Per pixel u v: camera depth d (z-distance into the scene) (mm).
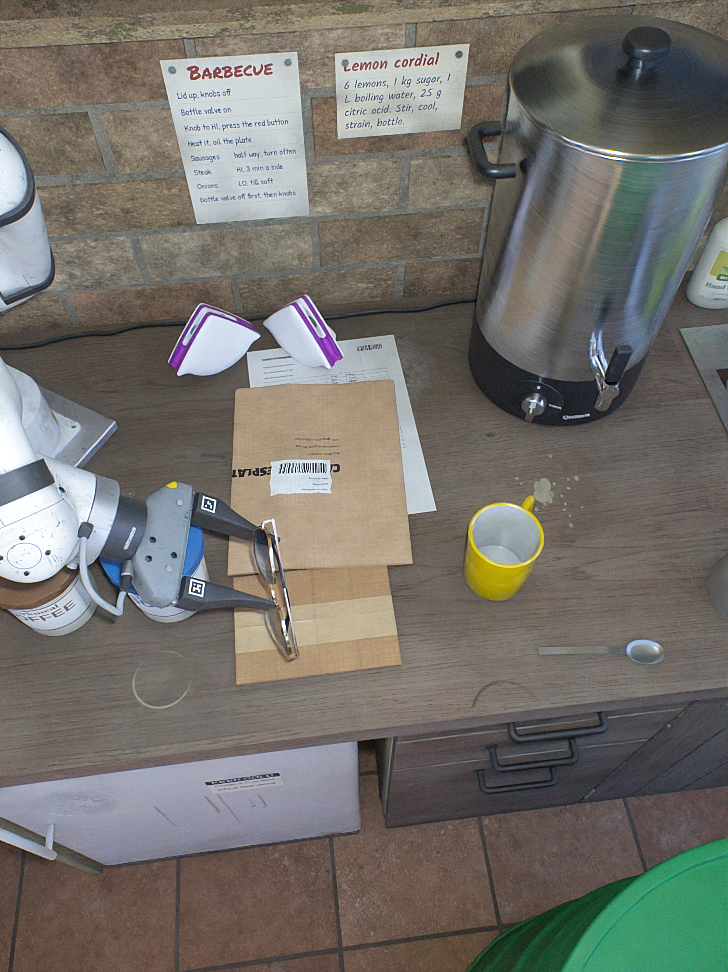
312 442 987
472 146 775
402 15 800
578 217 743
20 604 759
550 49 751
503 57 881
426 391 1043
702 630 855
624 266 778
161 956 1463
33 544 570
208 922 1492
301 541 905
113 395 1042
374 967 1451
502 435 1002
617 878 1529
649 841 1564
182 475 971
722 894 734
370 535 912
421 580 889
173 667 835
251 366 1068
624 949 710
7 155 597
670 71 714
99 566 902
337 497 944
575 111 697
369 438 989
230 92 872
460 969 1449
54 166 928
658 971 702
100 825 1183
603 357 886
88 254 1034
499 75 902
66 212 980
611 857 1549
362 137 941
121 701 815
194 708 811
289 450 977
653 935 716
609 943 713
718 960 706
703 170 700
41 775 789
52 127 888
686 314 1117
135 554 665
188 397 1040
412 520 933
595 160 692
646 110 688
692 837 1569
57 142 903
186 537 698
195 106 881
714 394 1032
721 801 1605
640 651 841
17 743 793
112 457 986
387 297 1166
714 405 1024
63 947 1473
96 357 1079
